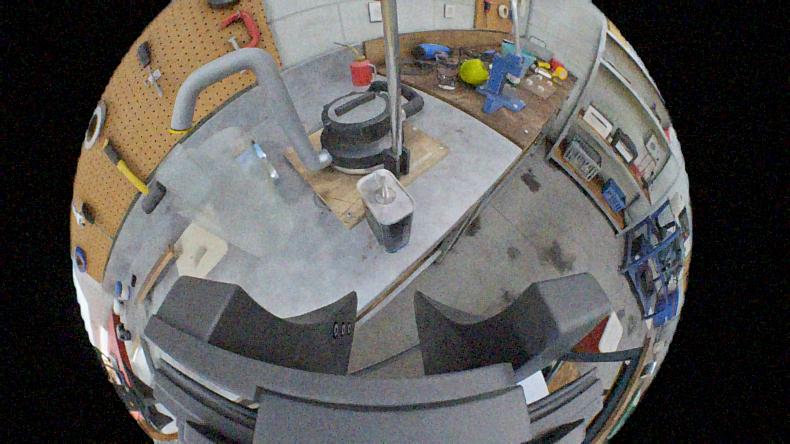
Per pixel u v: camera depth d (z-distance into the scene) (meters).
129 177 0.229
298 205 0.370
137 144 0.220
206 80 0.115
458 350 0.054
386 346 1.027
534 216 1.292
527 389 0.194
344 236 0.336
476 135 0.425
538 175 1.456
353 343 1.044
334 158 0.334
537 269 1.124
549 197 1.354
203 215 0.385
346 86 0.569
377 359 0.997
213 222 0.372
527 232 1.244
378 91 0.527
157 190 0.331
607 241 1.115
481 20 0.652
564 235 1.201
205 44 0.209
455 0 0.496
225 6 0.144
